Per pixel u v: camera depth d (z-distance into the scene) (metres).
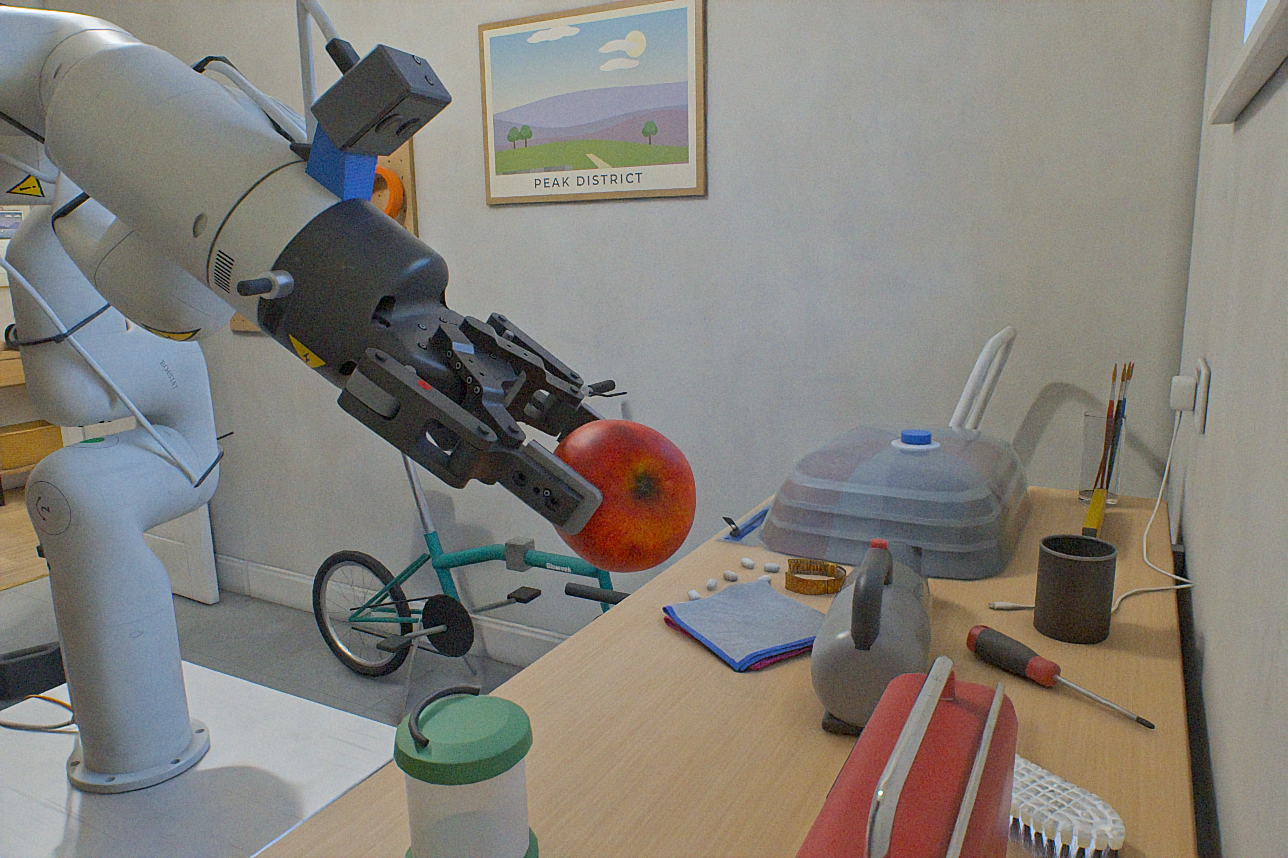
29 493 0.760
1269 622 0.580
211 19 3.061
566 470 0.359
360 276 0.368
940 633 1.014
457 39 2.593
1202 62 1.759
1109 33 1.826
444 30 2.609
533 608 2.857
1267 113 0.802
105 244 0.452
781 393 2.322
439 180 2.718
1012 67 1.925
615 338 2.527
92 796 0.796
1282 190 0.684
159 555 3.545
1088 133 1.880
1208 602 0.945
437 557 2.581
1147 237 1.864
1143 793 0.711
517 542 2.420
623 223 2.448
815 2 2.096
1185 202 1.819
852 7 2.059
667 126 2.316
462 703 0.600
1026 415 2.046
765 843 0.666
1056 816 0.634
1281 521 0.573
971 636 0.947
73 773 0.815
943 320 2.095
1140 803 0.699
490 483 0.362
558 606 2.806
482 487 2.863
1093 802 0.651
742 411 2.384
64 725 0.905
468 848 0.557
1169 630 1.005
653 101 2.321
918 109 2.033
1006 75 1.934
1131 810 0.691
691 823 0.691
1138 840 0.655
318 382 3.134
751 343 2.336
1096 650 0.962
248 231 0.368
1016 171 1.961
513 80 2.510
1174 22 1.768
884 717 0.547
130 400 0.794
